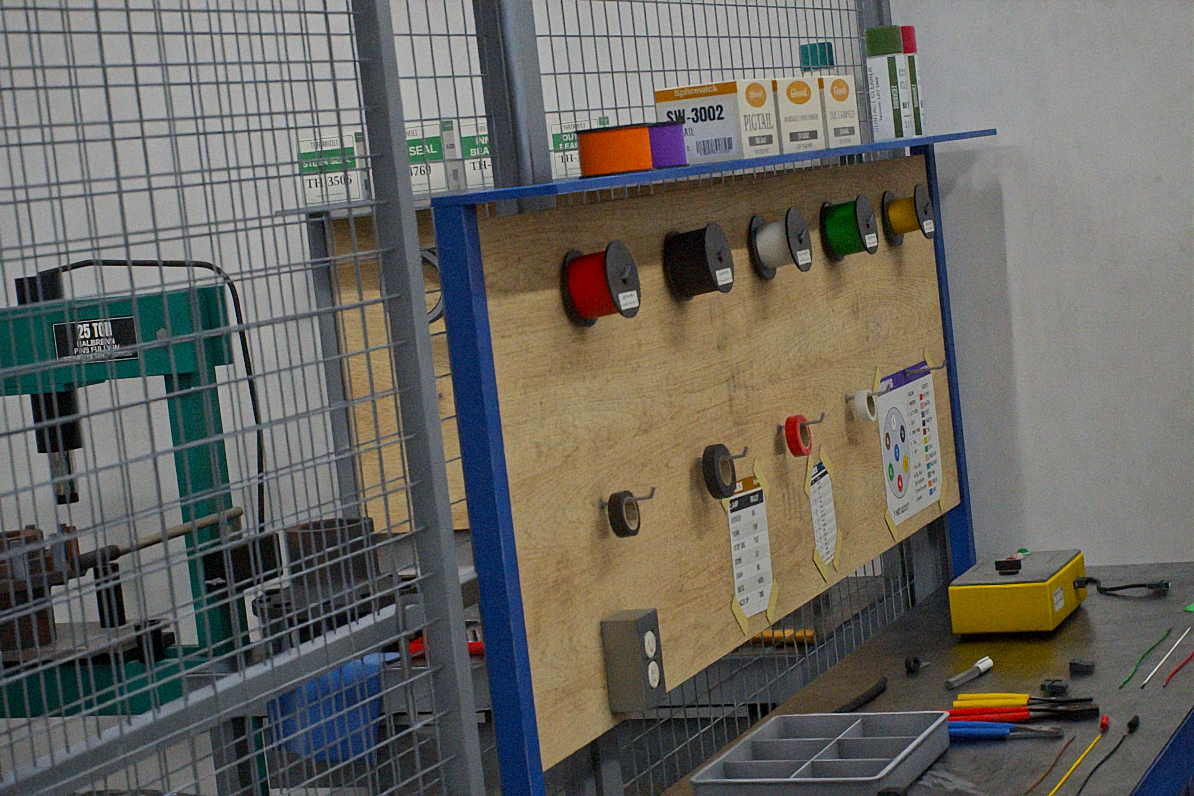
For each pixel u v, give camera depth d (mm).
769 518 3865
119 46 5520
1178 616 4261
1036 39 4764
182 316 5050
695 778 3329
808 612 4654
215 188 5473
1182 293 4720
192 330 5056
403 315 2786
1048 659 4041
